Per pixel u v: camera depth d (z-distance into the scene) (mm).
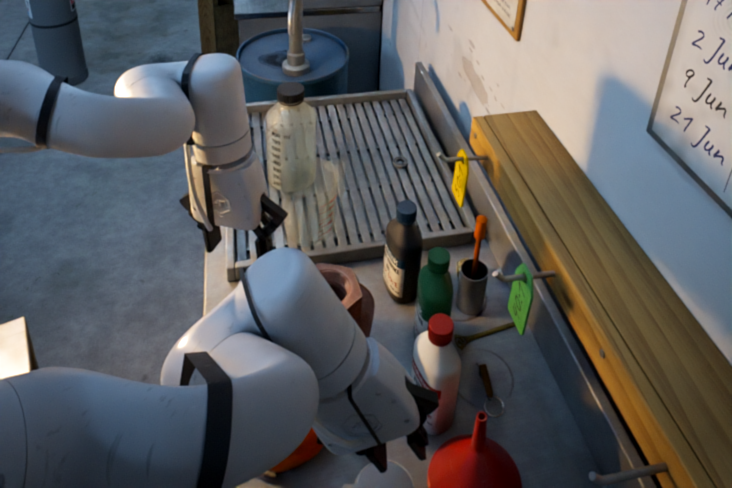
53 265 2121
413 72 1715
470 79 1293
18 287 2035
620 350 631
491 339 964
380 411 624
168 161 2626
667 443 555
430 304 881
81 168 2555
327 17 1983
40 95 681
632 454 744
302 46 1583
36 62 3245
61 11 2913
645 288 703
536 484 786
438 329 780
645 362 621
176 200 2427
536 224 784
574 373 853
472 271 987
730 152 598
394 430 639
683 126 660
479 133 956
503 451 804
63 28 2946
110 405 415
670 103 678
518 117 986
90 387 421
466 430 840
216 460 423
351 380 594
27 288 2033
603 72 819
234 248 1061
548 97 969
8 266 2106
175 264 2156
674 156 677
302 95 1155
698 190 658
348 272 869
